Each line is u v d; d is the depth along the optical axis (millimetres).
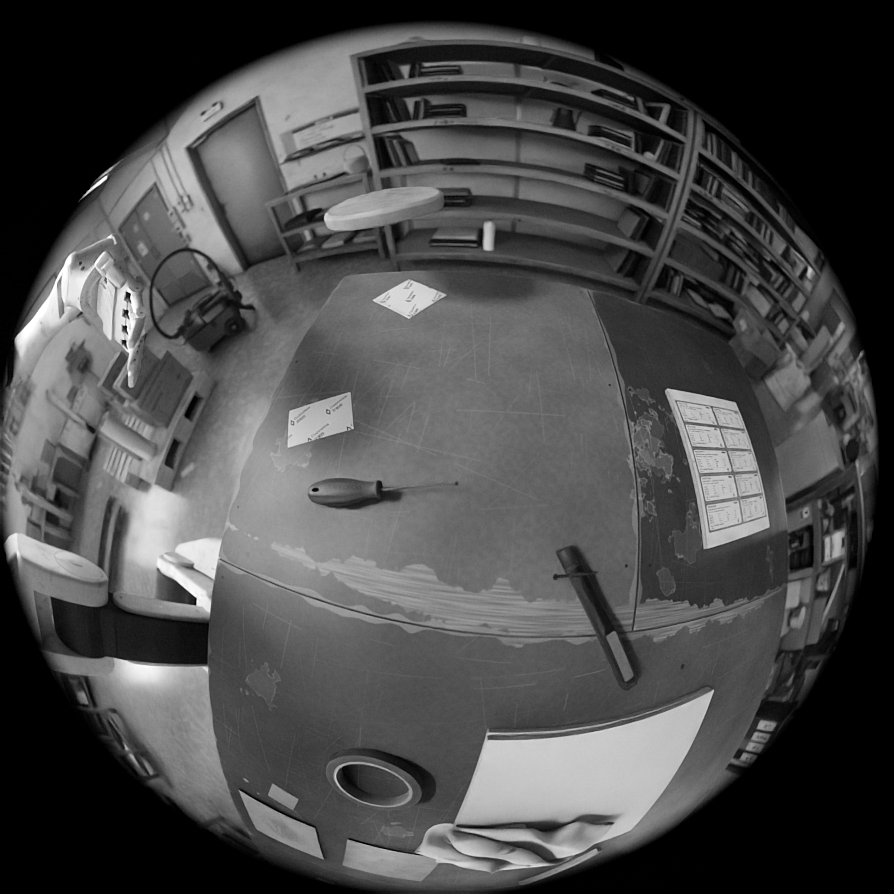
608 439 270
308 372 341
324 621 218
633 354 319
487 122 589
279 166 1127
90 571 158
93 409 1411
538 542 236
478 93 521
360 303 396
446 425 290
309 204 1612
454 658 199
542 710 168
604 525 235
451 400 302
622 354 319
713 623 165
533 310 361
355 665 200
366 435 293
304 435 299
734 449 239
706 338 339
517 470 265
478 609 216
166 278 1998
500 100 612
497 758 135
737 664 122
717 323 1218
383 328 362
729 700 96
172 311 2387
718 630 159
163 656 236
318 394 323
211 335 1470
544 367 314
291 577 236
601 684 170
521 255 1449
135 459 1103
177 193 872
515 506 251
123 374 798
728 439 246
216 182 1064
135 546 1000
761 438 245
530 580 223
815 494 318
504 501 254
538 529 240
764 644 112
